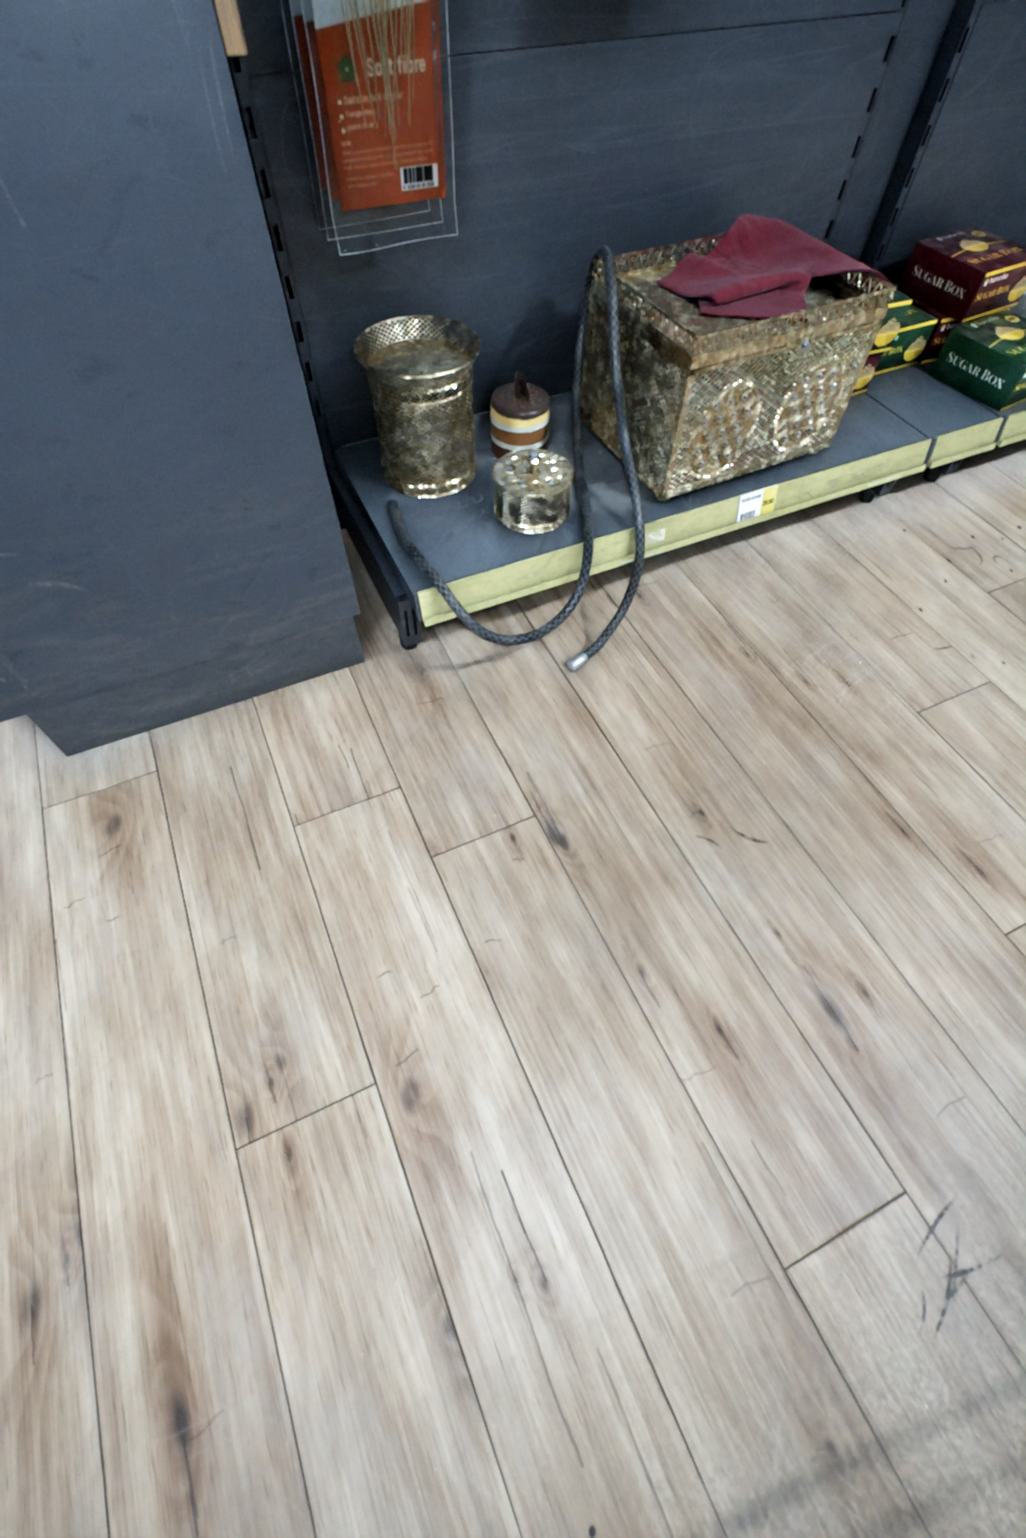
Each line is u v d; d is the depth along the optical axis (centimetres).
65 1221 59.4
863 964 72.7
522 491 85.8
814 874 78.5
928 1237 59.4
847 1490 50.7
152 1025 68.5
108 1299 56.5
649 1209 60.3
